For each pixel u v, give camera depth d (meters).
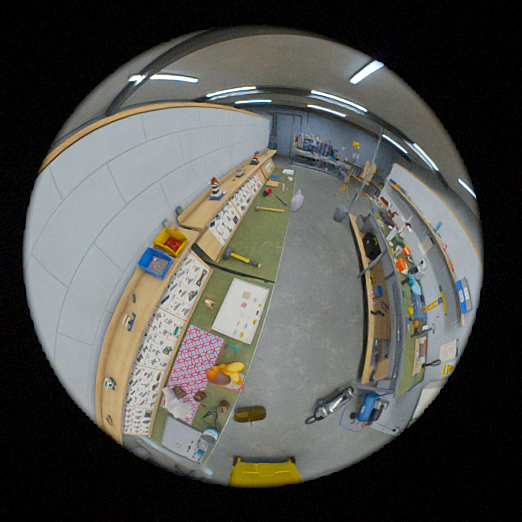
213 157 0.852
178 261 0.581
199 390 0.481
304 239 2.372
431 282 0.548
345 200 3.514
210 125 0.626
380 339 1.003
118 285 0.397
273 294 1.764
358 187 4.663
